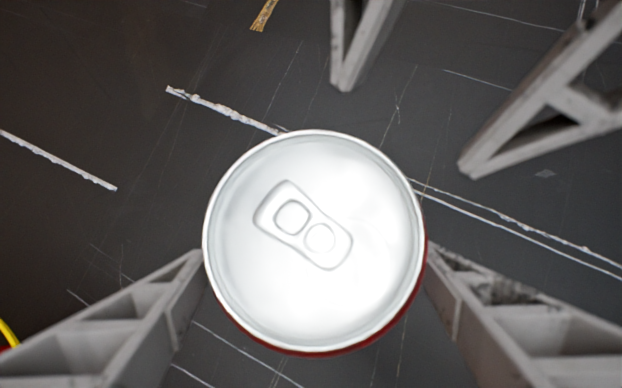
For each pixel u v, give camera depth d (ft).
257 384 0.805
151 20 1.160
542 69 0.193
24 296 0.944
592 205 0.817
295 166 0.320
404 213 0.301
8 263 0.979
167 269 0.303
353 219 0.301
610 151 0.845
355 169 0.315
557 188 0.838
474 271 0.286
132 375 0.199
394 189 0.308
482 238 0.829
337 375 0.788
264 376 0.808
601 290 0.765
